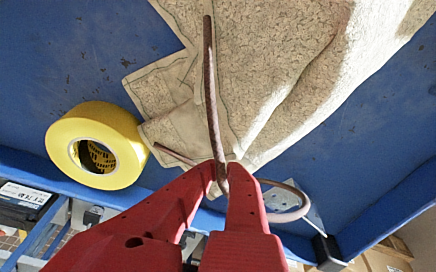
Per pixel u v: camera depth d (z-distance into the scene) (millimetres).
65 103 208
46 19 168
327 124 203
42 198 1286
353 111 194
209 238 56
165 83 186
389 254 1484
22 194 1262
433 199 201
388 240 1556
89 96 202
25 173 226
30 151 245
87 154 221
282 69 126
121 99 202
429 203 204
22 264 999
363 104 190
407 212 218
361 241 253
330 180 241
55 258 60
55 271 57
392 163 223
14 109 215
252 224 73
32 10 165
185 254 1677
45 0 161
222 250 52
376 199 253
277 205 267
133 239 57
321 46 116
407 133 203
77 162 208
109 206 234
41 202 1267
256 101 141
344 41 107
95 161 223
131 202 245
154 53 177
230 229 72
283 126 166
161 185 262
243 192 90
